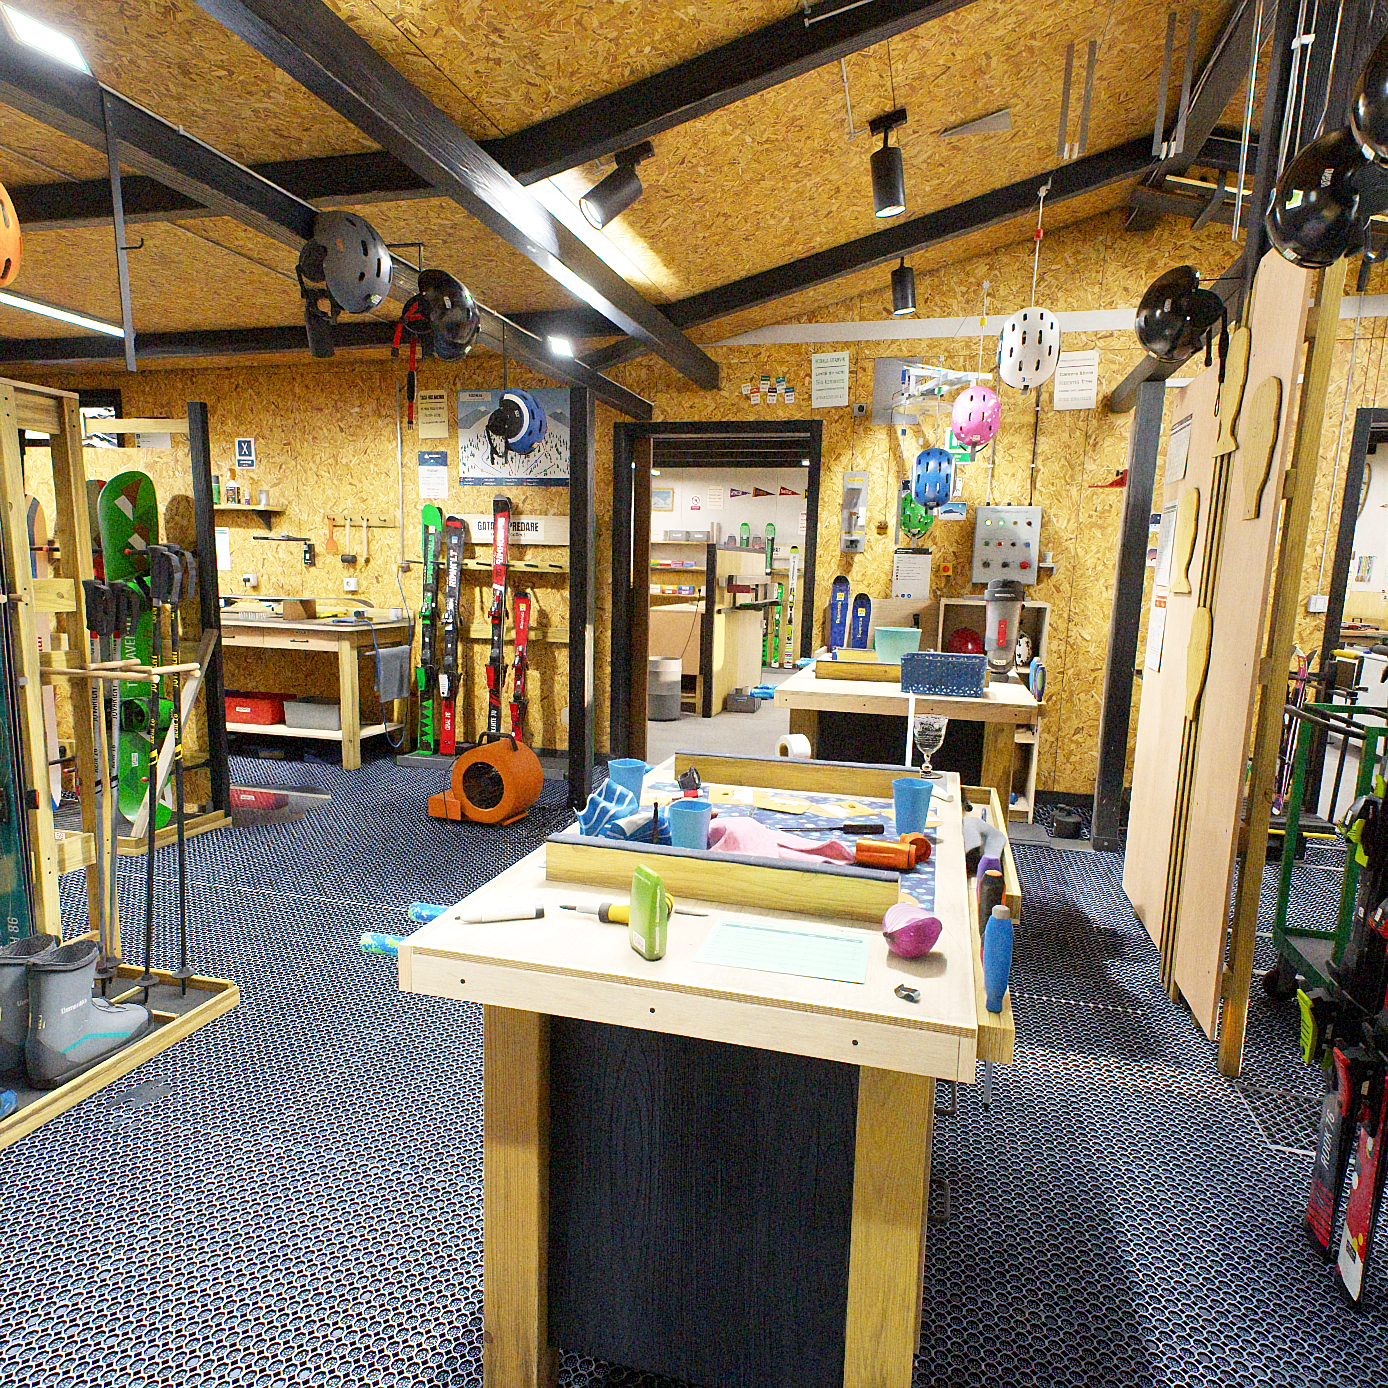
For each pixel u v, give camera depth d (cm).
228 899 353.5
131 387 649.0
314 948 312.4
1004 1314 167.4
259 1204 190.8
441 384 589.3
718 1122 132.0
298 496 628.3
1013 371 334.3
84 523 260.0
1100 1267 180.2
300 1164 203.2
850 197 387.8
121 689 415.5
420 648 620.8
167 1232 183.1
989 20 287.3
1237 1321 169.2
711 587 777.5
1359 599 857.0
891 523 530.1
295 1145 209.6
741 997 105.2
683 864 133.5
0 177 327.8
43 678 253.4
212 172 225.3
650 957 112.2
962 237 466.0
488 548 597.3
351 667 558.8
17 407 242.4
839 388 526.1
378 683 580.1
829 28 259.4
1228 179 432.2
